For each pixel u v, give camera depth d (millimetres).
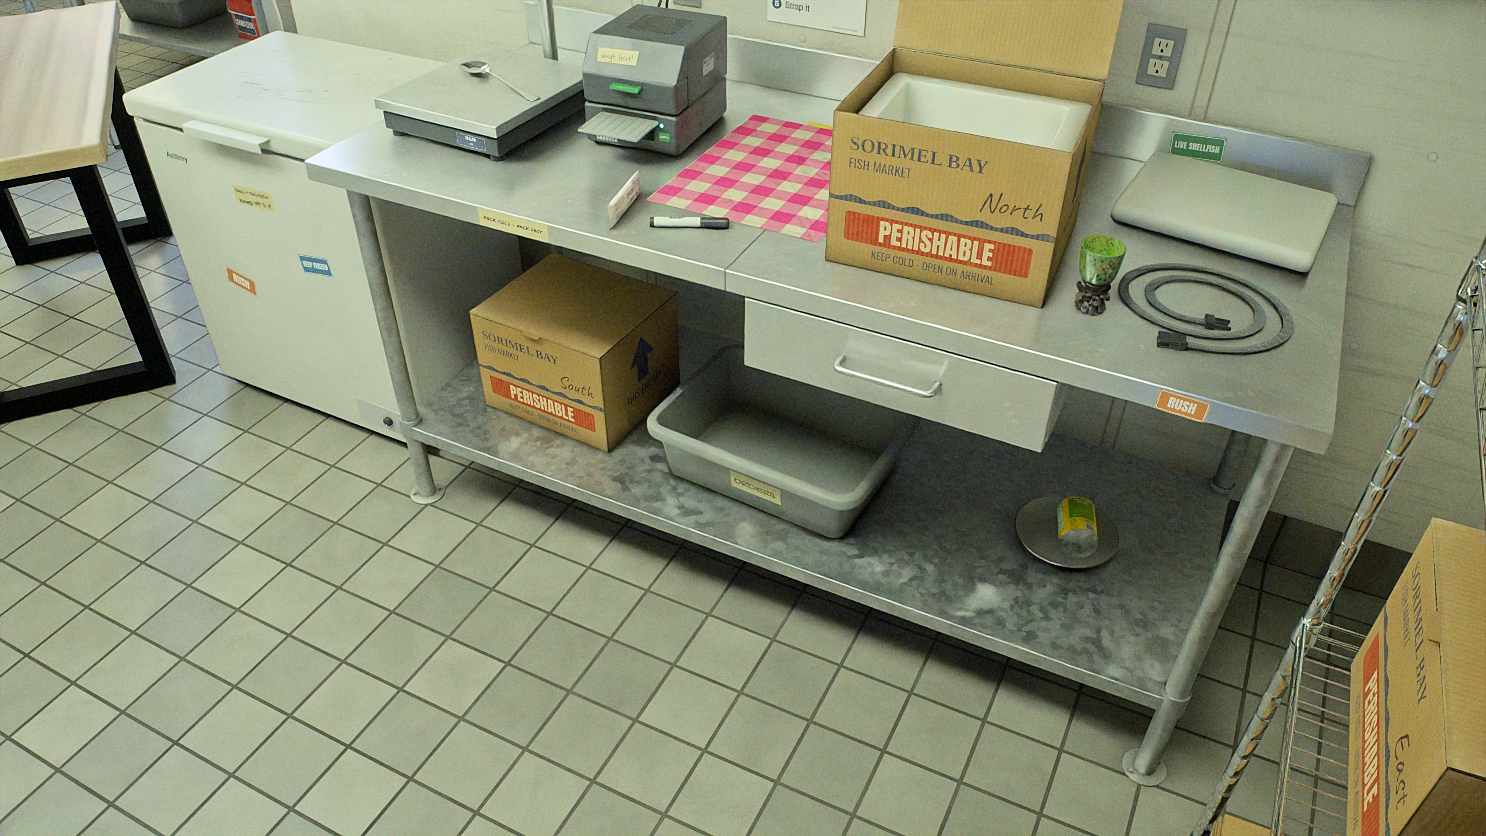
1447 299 1956
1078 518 2122
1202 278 1706
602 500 2292
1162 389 1486
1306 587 2401
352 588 2382
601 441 2390
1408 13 1731
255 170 2378
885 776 2019
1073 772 2026
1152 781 2004
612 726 2104
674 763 2039
